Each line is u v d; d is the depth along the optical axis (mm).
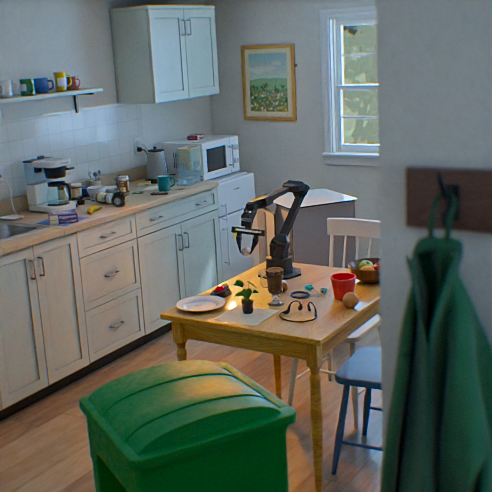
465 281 1364
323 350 3173
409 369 1398
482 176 1291
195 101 6361
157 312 5173
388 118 1370
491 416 1356
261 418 2395
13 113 4830
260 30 6151
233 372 2735
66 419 4220
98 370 4833
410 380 1339
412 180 1354
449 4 1275
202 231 5523
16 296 4164
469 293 1365
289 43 6048
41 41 4970
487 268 1339
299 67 6049
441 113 1321
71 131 5240
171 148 5799
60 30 5095
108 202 4956
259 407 2385
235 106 6419
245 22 6203
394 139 1373
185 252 5365
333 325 3177
